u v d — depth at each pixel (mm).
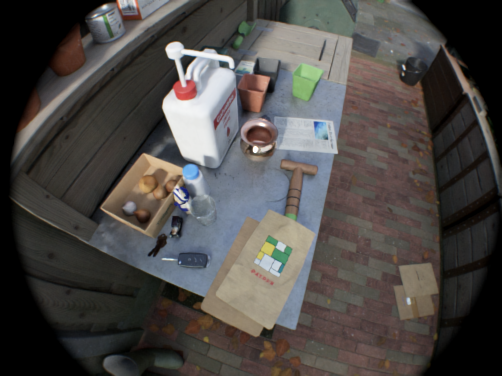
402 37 3108
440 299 1281
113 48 345
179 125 510
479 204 1196
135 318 1103
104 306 811
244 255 523
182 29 668
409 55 2799
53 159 408
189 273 502
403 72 2356
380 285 1332
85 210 534
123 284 914
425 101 2274
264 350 1151
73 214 460
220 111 519
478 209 1213
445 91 1879
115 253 516
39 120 259
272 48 987
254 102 722
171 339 1162
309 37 1061
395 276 1360
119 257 512
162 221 542
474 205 1242
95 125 490
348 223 1537
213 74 518
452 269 1281
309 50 992
